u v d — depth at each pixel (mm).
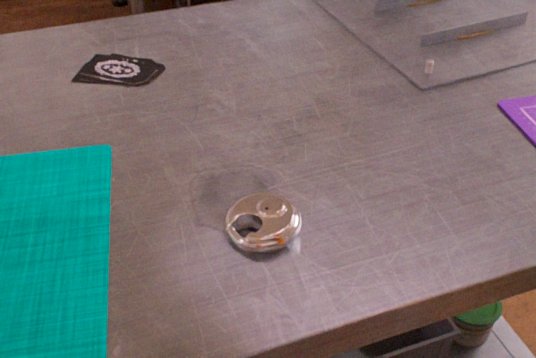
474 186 588
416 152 631
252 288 489
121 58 785
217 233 538
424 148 636
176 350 444
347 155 627
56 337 450
